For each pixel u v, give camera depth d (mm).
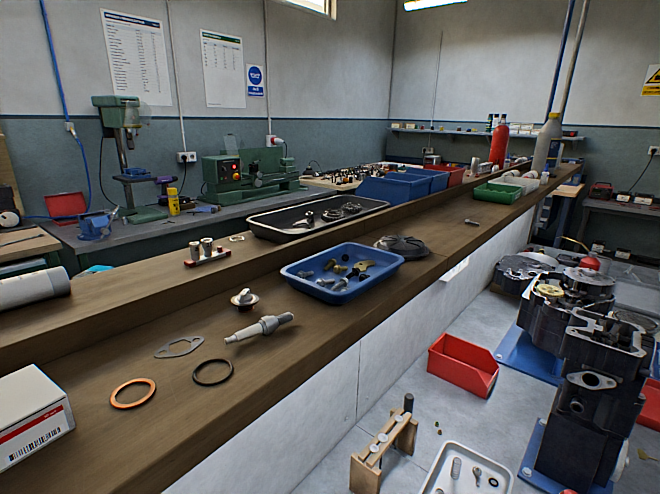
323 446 729
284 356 330
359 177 3967
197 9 2862
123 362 318
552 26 3873
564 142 4064
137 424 255
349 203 797
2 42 2064
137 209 2616
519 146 4360
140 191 2849
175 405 273
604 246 3829
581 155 3995
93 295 430
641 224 3817
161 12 2666
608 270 1578
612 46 3611
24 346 298
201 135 3136
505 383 965
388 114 5345
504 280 1369
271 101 3633
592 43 3702
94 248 2035
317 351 344
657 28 3383
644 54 3481
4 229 2046
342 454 752
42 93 2252
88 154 2518
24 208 2315
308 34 3802
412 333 969
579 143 3979
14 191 2230
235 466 532
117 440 243
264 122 3626
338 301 412
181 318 387
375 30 4651
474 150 4702
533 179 1147
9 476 217
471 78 4508
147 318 376
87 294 432
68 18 2265
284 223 712
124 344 342
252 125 3523
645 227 3802
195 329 368
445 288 1097
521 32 4061
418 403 891
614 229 3974
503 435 807
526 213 1819
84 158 2348
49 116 2304
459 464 688
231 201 3016
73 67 2341
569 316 707
